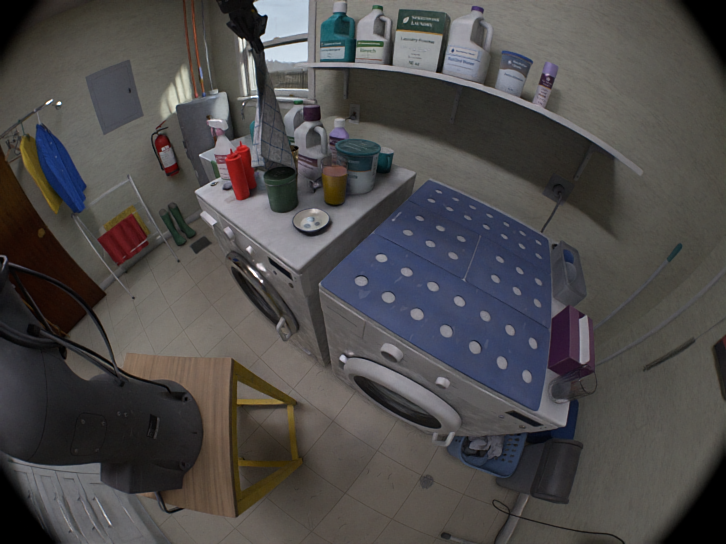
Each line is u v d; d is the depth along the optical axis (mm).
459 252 605
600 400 641
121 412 166
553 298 513
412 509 708
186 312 1393
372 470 872
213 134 667
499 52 525
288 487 764
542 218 823
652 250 472
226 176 775
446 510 686
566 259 561
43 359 72
